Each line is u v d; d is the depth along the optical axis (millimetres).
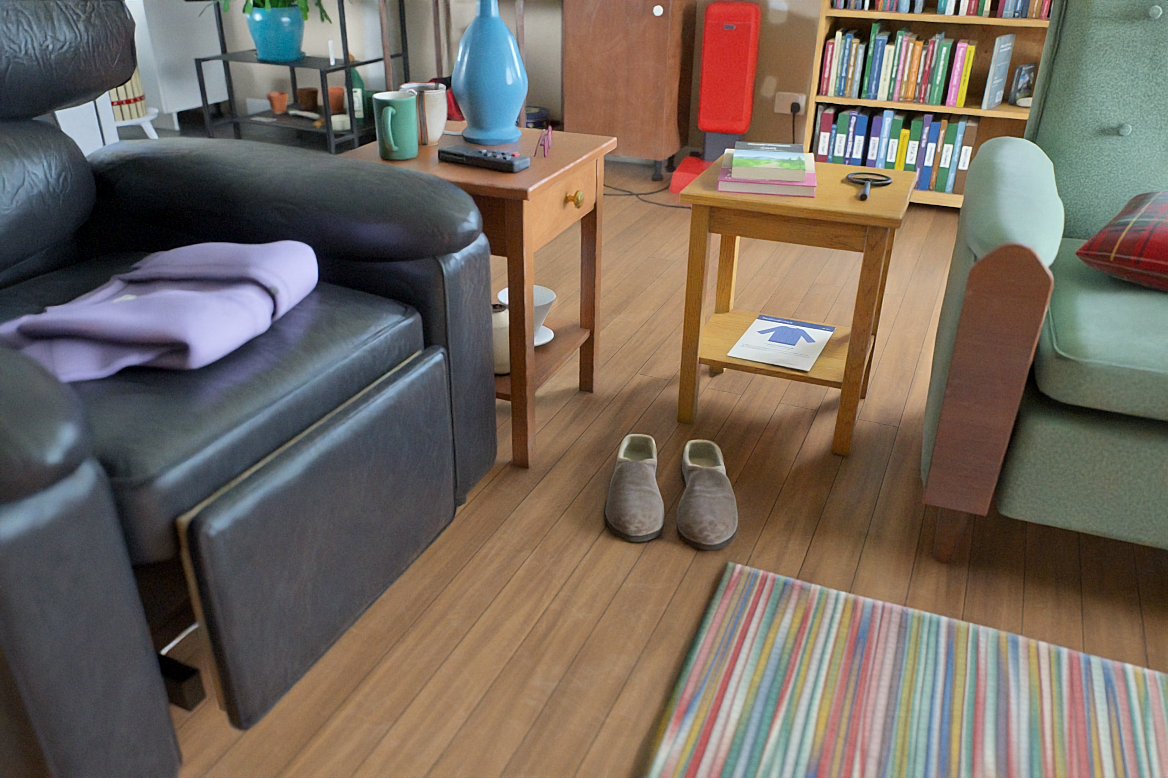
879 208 1644
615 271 2778
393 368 1332
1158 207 1489
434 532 1453
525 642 1385
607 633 1403
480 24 1708
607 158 3979
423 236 1376
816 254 2929
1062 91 1742
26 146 1421
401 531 1355
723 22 3336
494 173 1600
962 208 1747
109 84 1559
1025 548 1598
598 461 1834
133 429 1021
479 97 1729
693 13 3533
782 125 3628
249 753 1200
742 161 1755
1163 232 1417
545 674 1328
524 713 1264
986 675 1326
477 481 1633
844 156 3323
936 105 3126
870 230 1646
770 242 3029
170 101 4333
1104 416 1347
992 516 1681
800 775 1171
